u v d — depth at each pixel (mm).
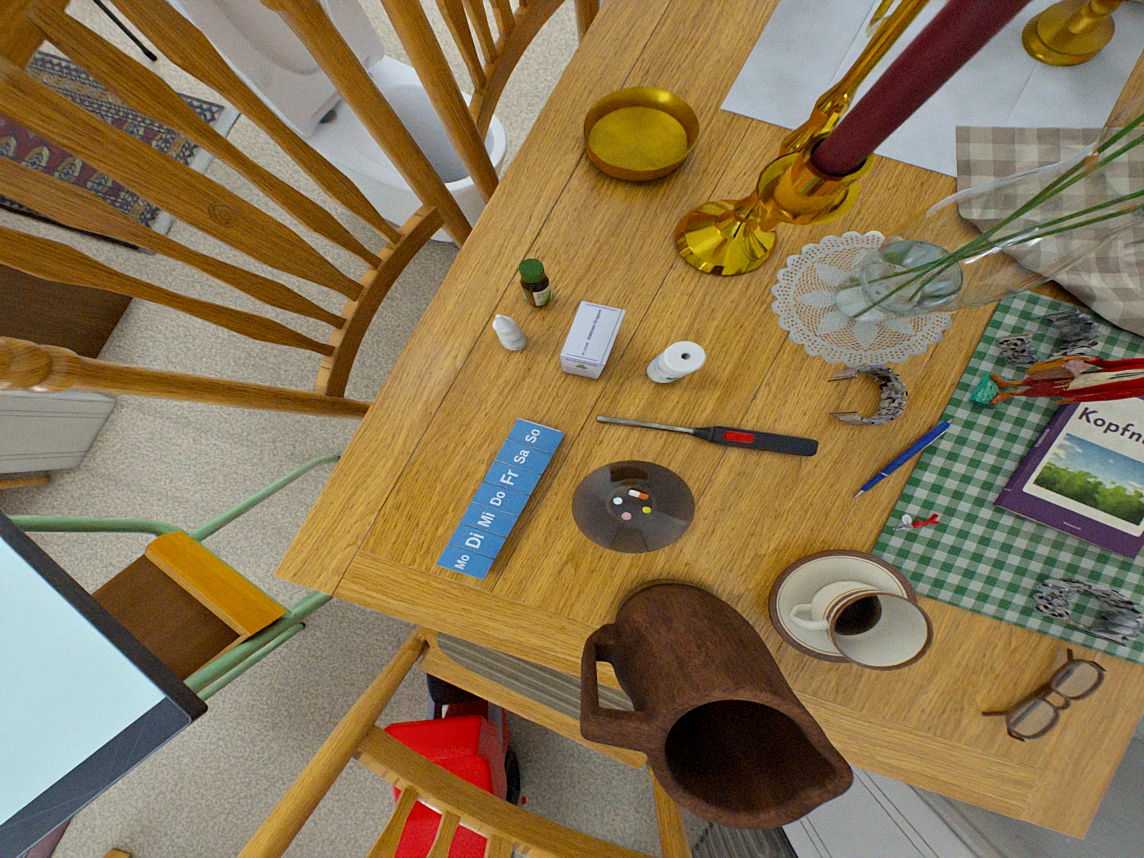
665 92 403
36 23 224
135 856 1123
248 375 1184
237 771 1131
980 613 400
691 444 413
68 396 1076
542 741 1129
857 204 425
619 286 421
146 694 384
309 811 427
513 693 697
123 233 298
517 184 427
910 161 425
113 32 1237
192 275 1199
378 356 1184
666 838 566
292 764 1131
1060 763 396
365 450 415
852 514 409
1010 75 428
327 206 1206
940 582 402
